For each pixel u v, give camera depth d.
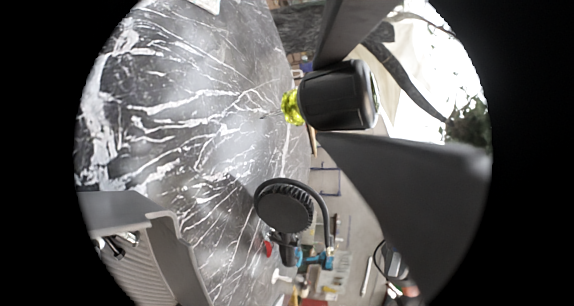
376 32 1.321
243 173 0.208
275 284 0.326
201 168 0.128
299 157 0.644
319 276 2.270
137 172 0.060
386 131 3.511
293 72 4.123
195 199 0.117
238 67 0.179
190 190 0.112
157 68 0.065
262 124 0.271
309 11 1.427
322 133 0.061
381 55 1.657
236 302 0.136
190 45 0.089
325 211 0.184
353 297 1.675
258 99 0.250
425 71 1.427
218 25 0.115
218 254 0.134
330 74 0.052
